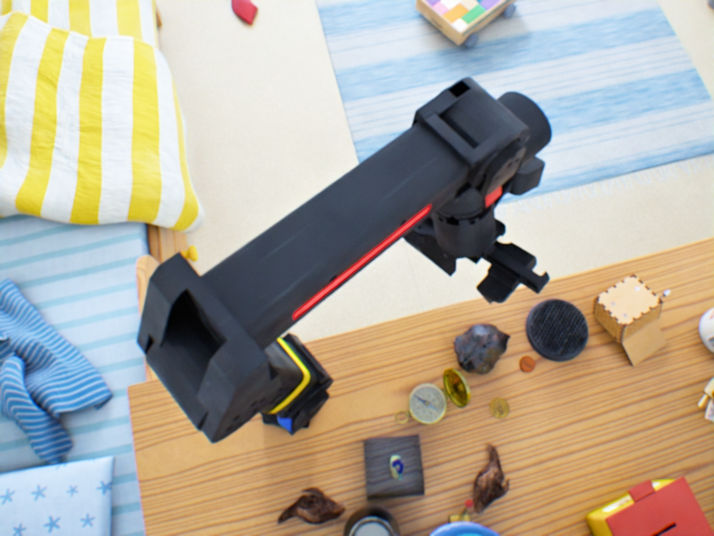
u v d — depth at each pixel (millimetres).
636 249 1701
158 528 704
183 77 1888
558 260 1679
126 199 1282
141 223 1344
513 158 476
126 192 1284
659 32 2021
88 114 1359
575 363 804
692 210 1757
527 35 1996
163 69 1511
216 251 1657
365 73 1912
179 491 723
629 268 862
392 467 673
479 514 717
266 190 1737
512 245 613
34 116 1331
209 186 1737
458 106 470
